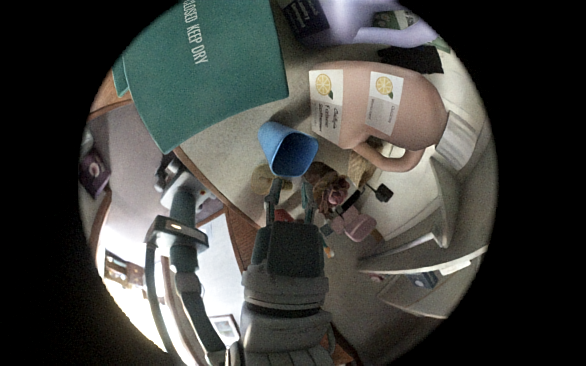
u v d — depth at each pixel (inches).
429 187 12.81
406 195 19.21
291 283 2.05
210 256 40.73
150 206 31.90
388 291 18.35
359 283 25.15
